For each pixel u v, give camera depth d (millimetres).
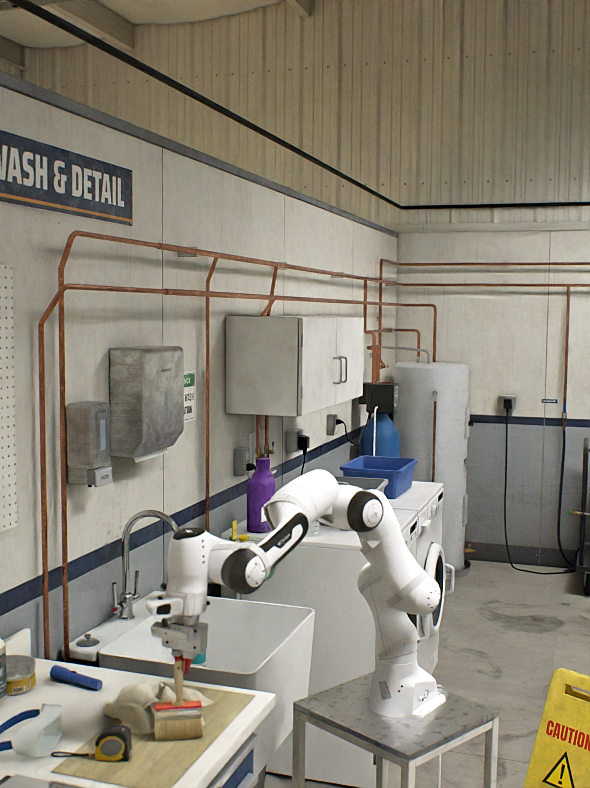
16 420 2421
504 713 4222
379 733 2332
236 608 3121
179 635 1925
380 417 5719
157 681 2322
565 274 6511
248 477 4069
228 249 3761
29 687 2245
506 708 4276
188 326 3421
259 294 3817
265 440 4194
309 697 2551
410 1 6699
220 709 2155
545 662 4851
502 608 5750
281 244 4381
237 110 7172
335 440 5422
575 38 6369
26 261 2436
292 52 7005
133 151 2969
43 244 2508
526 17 6452
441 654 4961
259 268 4111
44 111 2486
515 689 4496
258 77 7078
